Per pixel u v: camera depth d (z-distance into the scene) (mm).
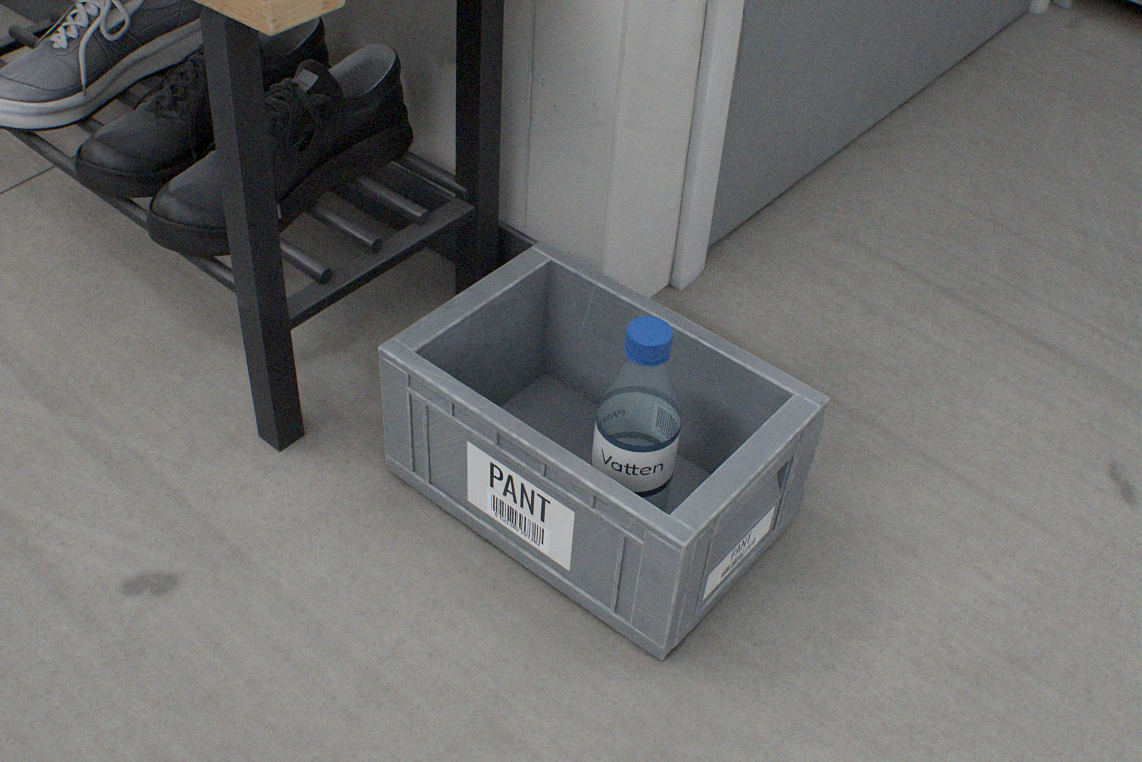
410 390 923
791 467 916
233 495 990
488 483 921
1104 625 937
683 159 1144
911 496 1040
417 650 887
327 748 816
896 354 1188
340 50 1213
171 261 1230
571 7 979
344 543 960
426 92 1157
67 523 951
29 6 1647
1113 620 941
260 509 981
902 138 1528
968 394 1149
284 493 996
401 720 839
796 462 919
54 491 976
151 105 1075
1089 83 1722
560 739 836
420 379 905
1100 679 895
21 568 910
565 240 1132
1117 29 1906
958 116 1591
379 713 842
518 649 894
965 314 1247
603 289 999
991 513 1029
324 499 995
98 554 929
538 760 822
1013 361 1193
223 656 867
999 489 1052
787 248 1315
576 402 1085
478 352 1000
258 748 811
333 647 883
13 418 1038
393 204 1079
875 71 1449
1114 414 1140
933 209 1401
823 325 1216
